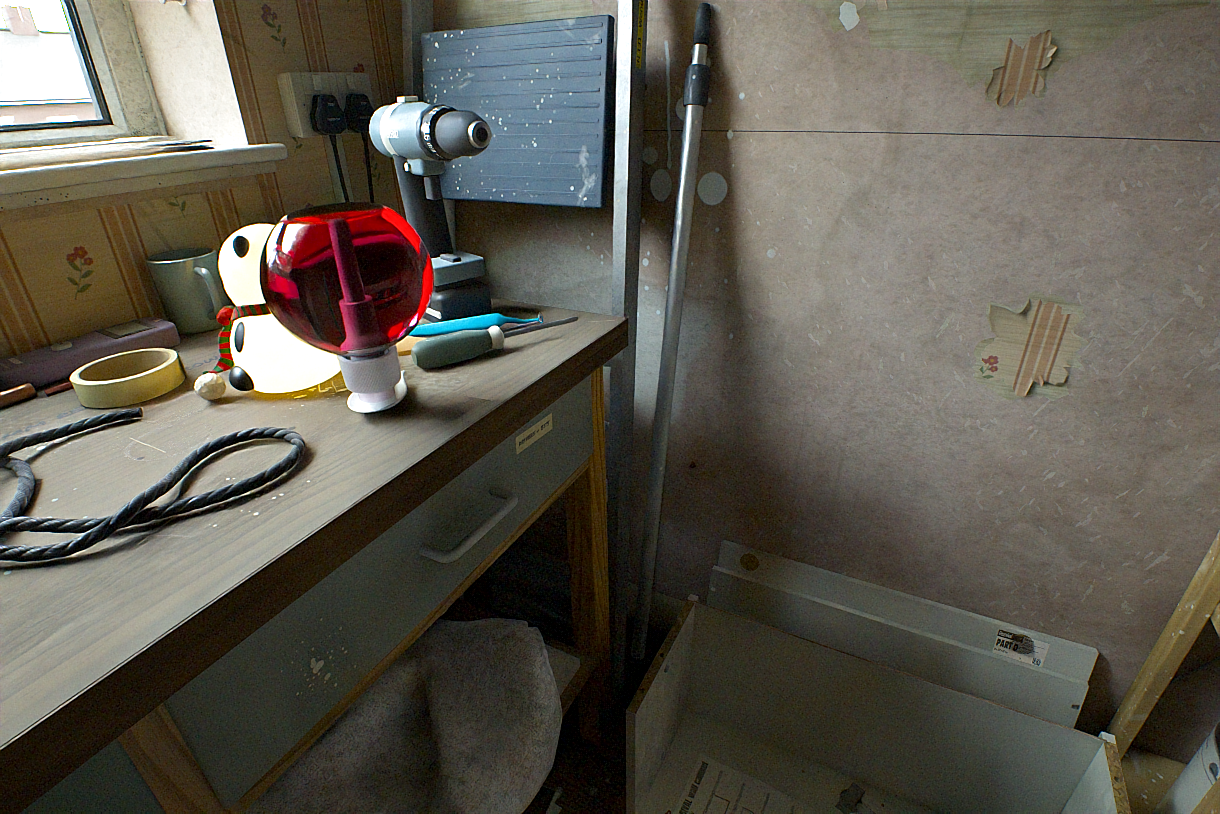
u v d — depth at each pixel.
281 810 0.709
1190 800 0.743
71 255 0.671
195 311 0.720
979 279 0.772
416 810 0.739
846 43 0.733
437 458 0.478
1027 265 0.740
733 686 1.044
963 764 0.882
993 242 0.748
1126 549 0.819
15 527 0.367
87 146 0.796
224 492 0.409
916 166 0.753
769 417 0.997
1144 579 0.823
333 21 0.897
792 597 1.075
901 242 0.797
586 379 0.739
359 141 0.983
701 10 0.777
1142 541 0.805
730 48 0.797
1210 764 0.716
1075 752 0.786
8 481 0.443
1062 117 0.665
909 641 0.994
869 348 0.875
